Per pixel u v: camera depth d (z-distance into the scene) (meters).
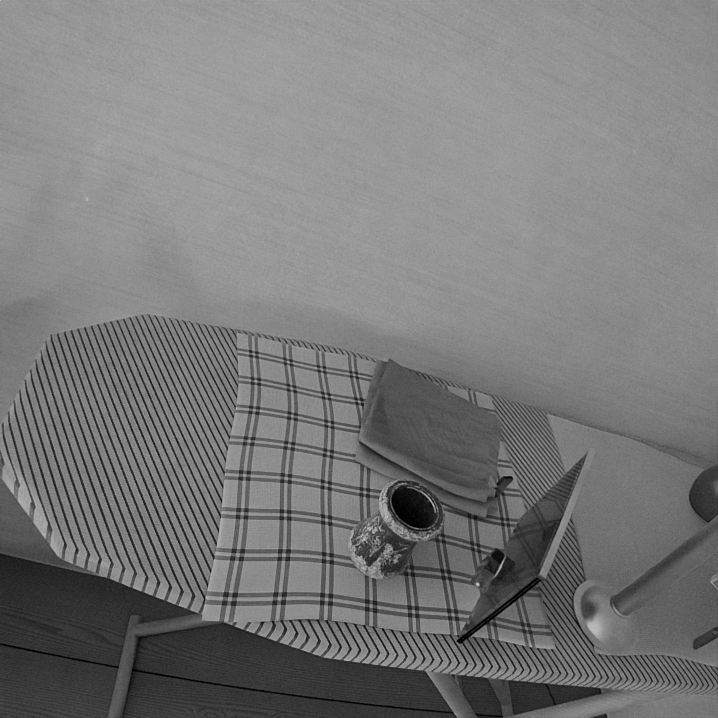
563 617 0.578
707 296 0.798
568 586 0.609
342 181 0.684
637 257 0.756
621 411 0.946
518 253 0.751
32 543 1.172
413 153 0.663
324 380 0.682
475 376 0.888
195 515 0.503
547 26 0.573
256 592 0.475
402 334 0.833
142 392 0.570
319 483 0.579
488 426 0.725
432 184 0.688
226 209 0.703
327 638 0.474
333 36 0.579
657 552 0.700
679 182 0.686
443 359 0.865
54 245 0.726
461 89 0.616
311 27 0.573
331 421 0.642
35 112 0.616
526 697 1.447
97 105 0.615
